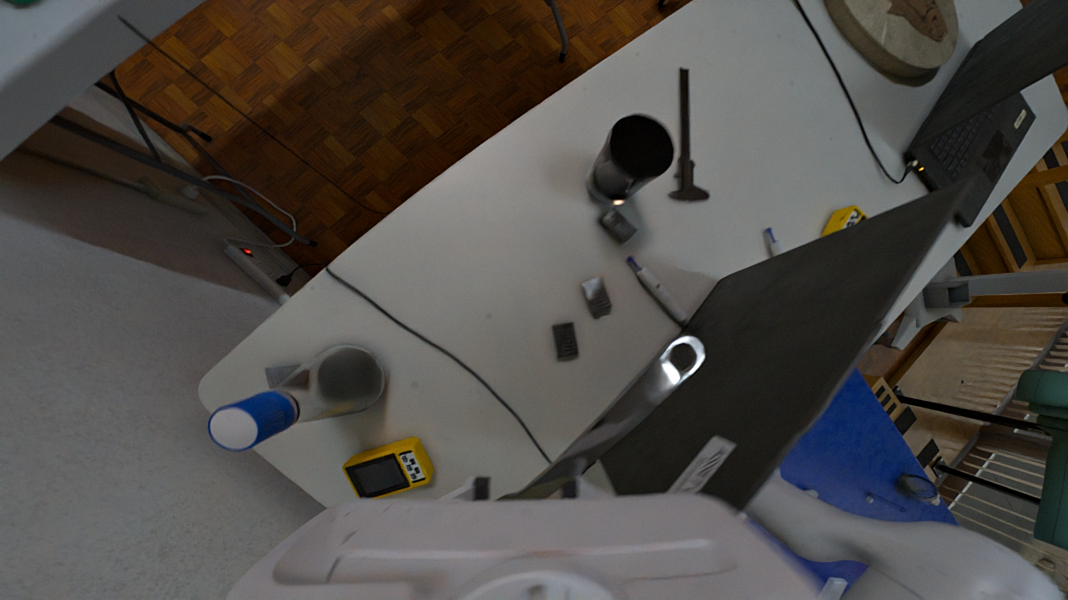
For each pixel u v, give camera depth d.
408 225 0.330
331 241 0.975
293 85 0.908
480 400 0.358
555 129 0.342
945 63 0.417
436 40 0.957
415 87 0.964
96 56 0.287
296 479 0.336
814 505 0.379
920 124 0.419
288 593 0.060
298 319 0.321
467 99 0.992
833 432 0.782
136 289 0.401
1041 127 0.462
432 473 0.346
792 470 0.772
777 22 0.369
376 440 0.345
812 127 0.391
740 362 0.212
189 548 0.238
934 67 0.388
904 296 0.443
